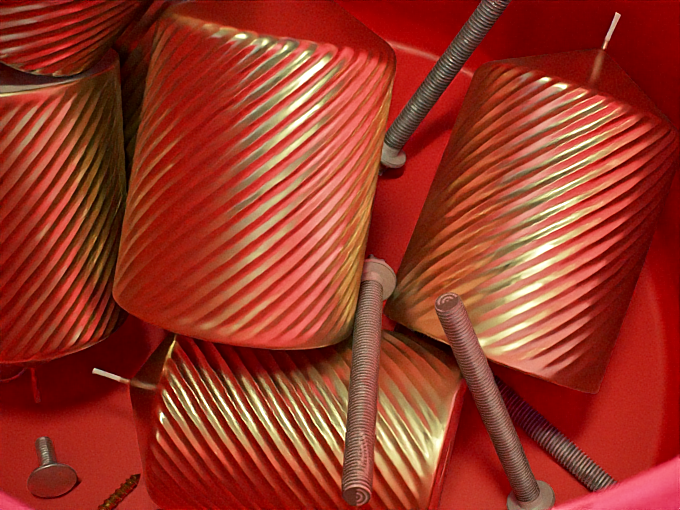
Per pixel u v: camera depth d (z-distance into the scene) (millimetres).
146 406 425
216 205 388
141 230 402
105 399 485
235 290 392
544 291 418
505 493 470
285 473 411
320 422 410
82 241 428
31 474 459
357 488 365
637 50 466
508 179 421
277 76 381
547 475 473
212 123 386
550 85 420
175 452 417
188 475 419
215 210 388
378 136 406
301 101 383
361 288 437
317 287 401
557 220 418
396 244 509
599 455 476
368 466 372
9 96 402
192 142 389
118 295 412
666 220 492
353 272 412
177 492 424
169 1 437
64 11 389
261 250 390
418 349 427
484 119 431
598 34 480
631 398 484
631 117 420
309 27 387
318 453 408
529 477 448
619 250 426
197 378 416
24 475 473
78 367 490
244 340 395
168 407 415
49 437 479
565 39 497
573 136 417
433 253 431
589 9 476
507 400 475
